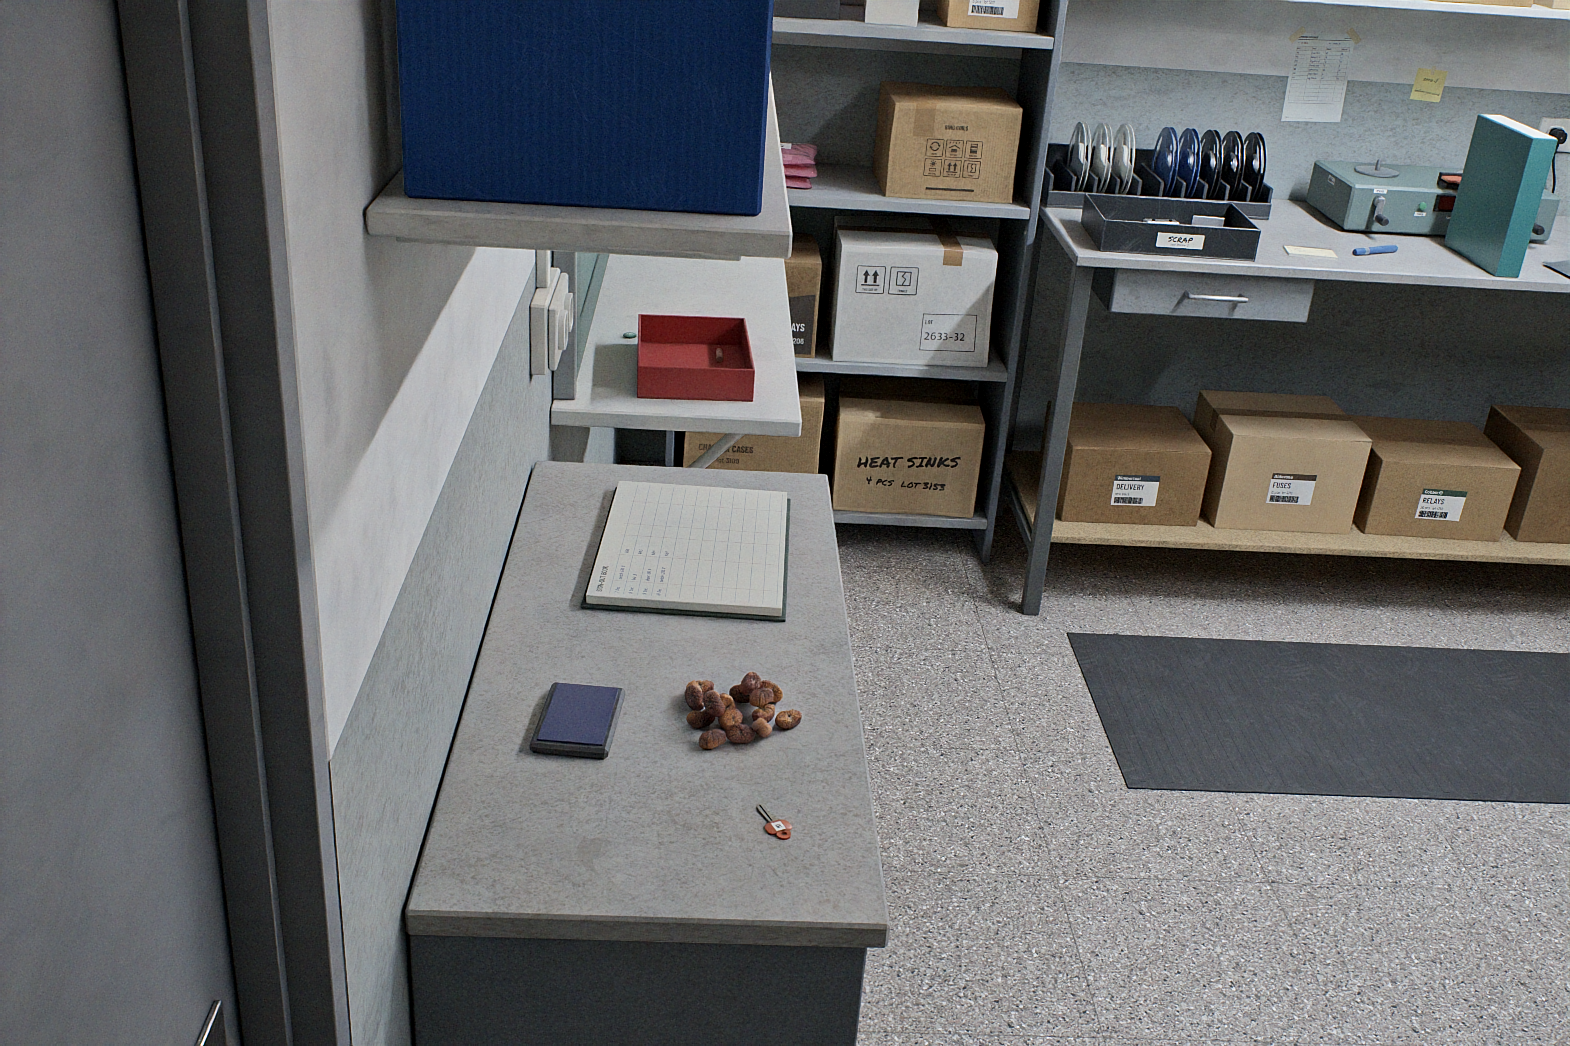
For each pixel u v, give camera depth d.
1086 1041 2.410
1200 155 3.592
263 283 0.762
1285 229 3.569
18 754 0.628
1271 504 3.710
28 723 0.637
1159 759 3.133
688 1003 1.243
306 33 0.803
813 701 1.491
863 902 1.225
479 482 1.505
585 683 1.493
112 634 0.724
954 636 3.550
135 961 0.775
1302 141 3.801
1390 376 4.088
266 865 0.906
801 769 1.386
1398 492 3.711
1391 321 4.019
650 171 0.974
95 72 0.675
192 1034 0.871
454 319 1.314
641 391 2.204
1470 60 3.728
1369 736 3.266
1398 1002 2.537
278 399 0.790
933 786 3.005
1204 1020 2.469
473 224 0.954
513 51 0.937
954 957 2.564
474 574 1.499
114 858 0.740
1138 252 3.279
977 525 3.854
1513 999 2.563
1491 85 3.756
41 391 0.635
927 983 2.504
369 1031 1.085
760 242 0.965
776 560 1.726
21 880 0.637
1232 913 2.716
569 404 2.170
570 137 0.962
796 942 1.206
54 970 0.675
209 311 0.755
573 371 2.165
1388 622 3.756
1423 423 3.922
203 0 0.703
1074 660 3.486
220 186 0.740
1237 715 3.308
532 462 1.970
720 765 1.383
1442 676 3.522
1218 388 4.087
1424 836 2.963
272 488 0.812
